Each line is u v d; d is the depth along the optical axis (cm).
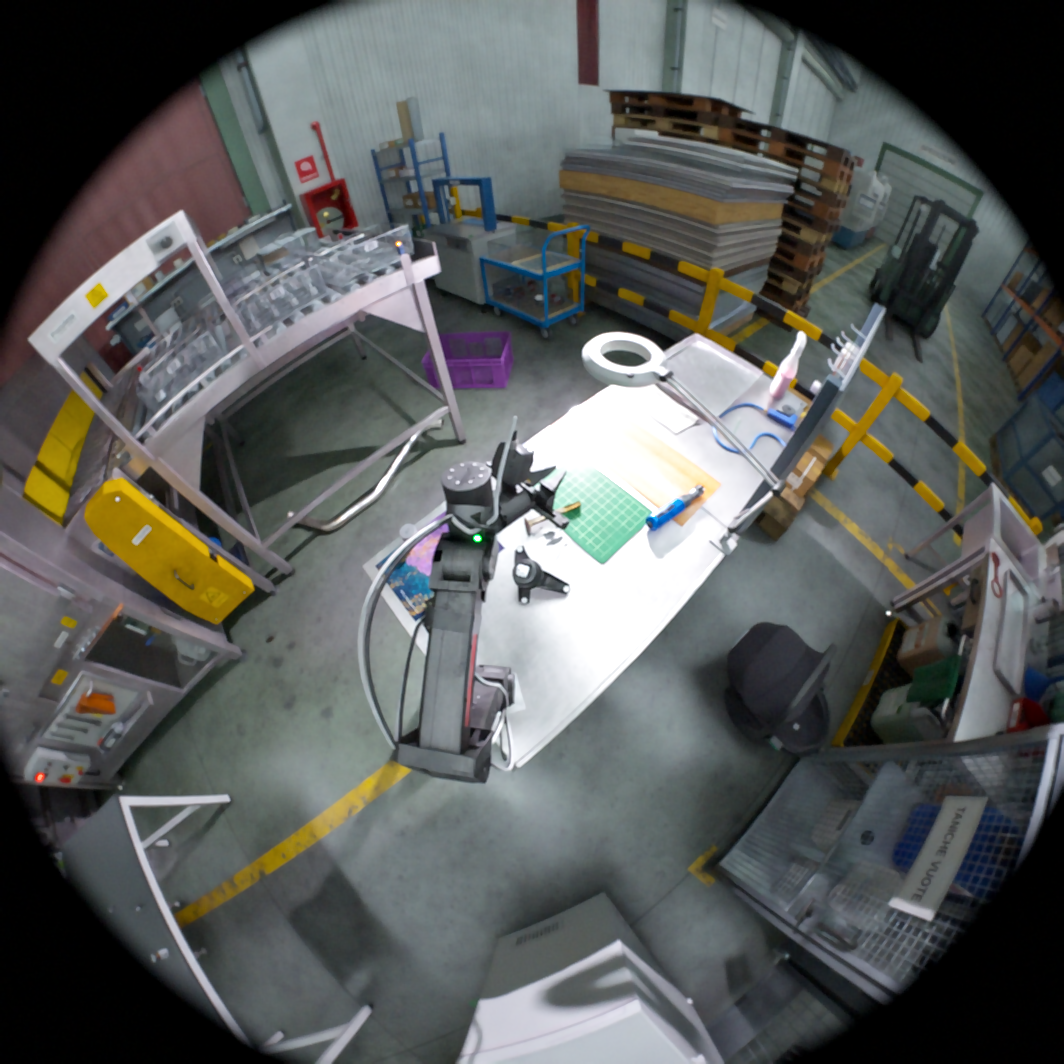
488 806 135.9
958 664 73.3
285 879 111.5
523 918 109.3
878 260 562.6
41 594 54.1
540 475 58.8
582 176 197.2
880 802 71.8
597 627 84.5
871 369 141.8
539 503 54.3
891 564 174.7
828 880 58.0
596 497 101.0
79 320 43.1
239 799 130.4
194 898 93.1
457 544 44.1
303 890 109.8
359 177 256.6
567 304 279.1
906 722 101.3
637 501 99.8
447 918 108.9
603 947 73.3
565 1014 46.0
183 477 111.1
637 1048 32.6
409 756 33.8
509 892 116.0
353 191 266.2
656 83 304.7
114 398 122.0
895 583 168.6
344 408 260.7
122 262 44.6
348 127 199.7
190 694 157.0
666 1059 29.2
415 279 132.1
